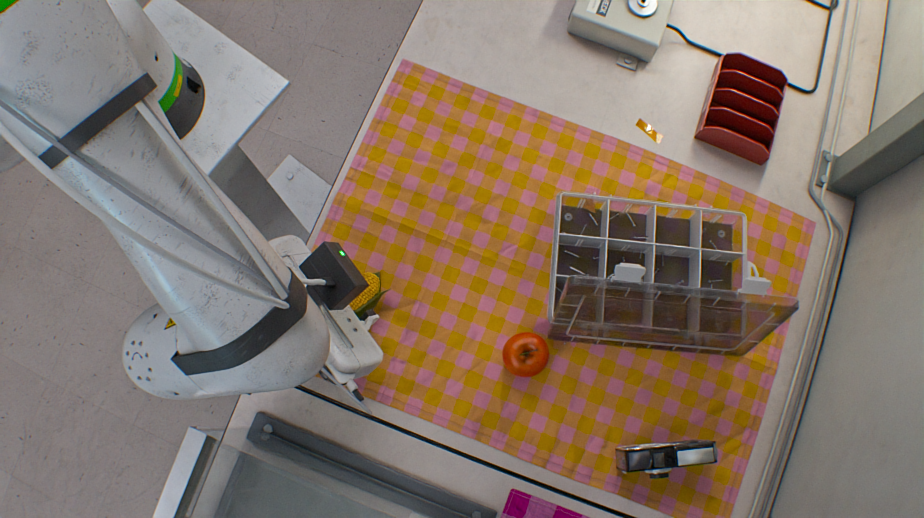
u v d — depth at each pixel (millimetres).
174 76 886
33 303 1852
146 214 489
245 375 562
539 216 978
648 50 998
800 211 987
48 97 425
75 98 435
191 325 535
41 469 1755
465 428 918
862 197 985
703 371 937
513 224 976
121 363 1821
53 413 1788
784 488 898
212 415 1796
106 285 1865
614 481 905
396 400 925
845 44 1049
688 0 1059
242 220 547
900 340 744
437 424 919
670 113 1016
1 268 1872
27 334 1833
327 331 602
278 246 832
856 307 889
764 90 984
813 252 974
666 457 846
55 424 1782
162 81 857
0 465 1753
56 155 448
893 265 822
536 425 920
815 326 951
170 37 998
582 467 909
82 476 1754
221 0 2055
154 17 1006
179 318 535
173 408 1798
